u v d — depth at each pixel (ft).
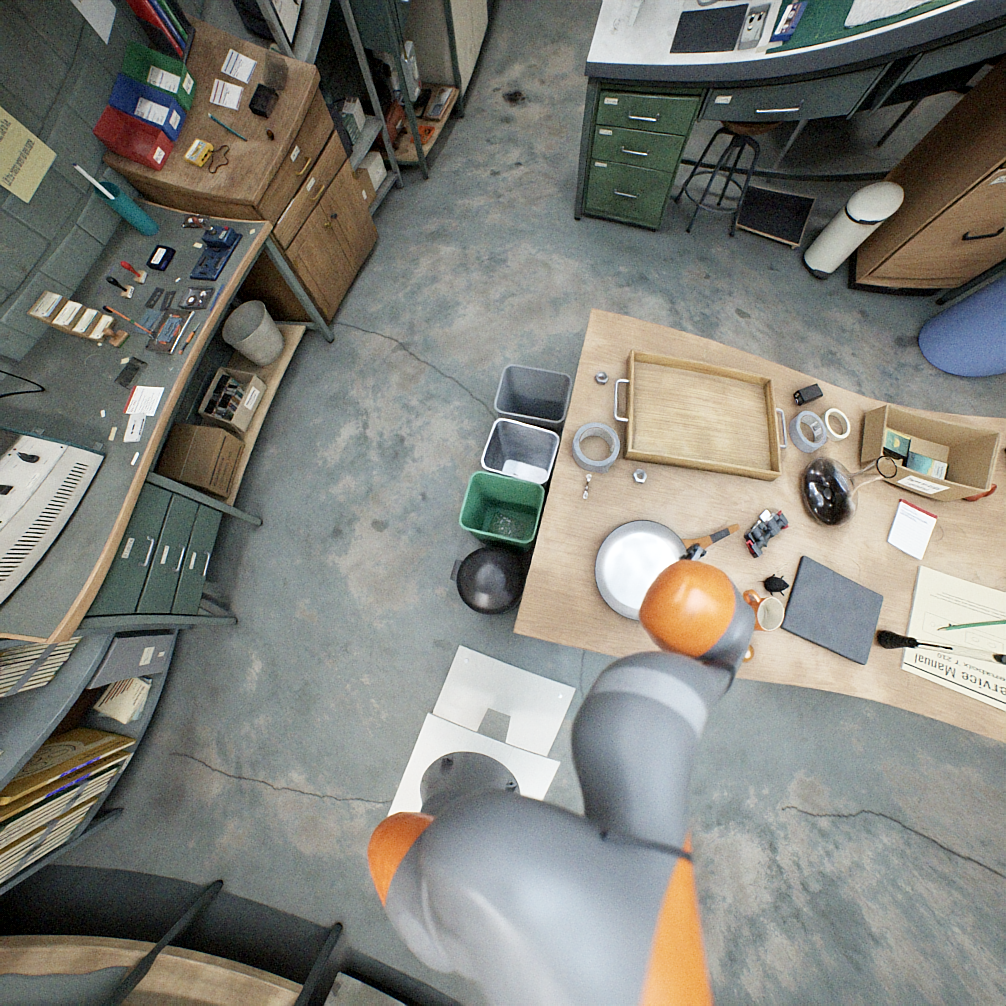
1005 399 6.133
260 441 6.636
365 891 4.919
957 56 4.550
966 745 4.997
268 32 4.903
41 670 4.284
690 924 0.827
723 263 7.054
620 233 7.289
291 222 4.882
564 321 6.815
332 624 5.894
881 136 7.610
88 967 4.495
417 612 5.884
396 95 7.997
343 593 5.990
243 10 4.793
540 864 0.782
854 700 5.164
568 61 8.840
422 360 6.774
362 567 6.063
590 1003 0.684
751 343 6.602
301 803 5.249
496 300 6.983
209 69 4.598
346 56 7.190
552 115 8.417
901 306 6.680
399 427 6.522
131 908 5.091
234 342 5.862
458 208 7.660
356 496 6.309
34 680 4.271
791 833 4.819
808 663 3.003
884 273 6.274
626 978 0.708
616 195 6.515
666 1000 0.726
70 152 4.200
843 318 6.682
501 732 4.548
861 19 4.366
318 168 4.986
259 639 5.879
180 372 3.830
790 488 3.358
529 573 3.326
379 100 6.800
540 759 3.002
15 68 4.024
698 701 1.250
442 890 0.812
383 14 5.639
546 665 5.638
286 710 5.610
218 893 5.030
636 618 3.135
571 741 1.302
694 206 7.467
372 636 5.833
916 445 3.368
